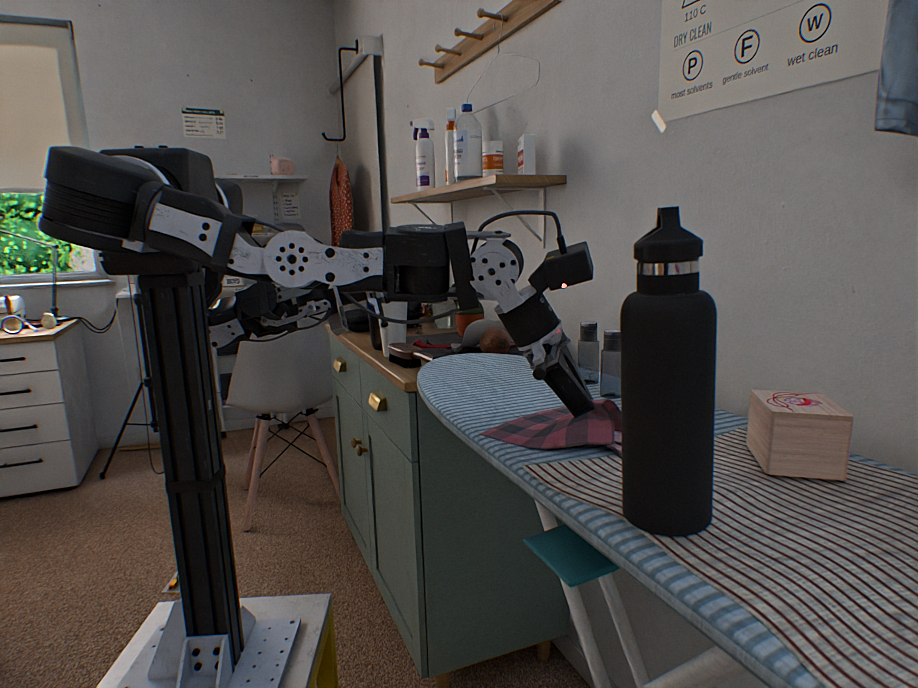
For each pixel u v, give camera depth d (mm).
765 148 890
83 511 2547
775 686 344
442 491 1342
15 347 2565
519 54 1526
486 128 1743
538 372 596
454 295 659
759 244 917
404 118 2420
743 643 367
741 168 933
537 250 1541
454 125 1739
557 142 1405
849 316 797
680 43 1021
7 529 2405
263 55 3284
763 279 916
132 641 992
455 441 1332
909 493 550
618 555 476
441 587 1384
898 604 393
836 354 820
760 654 356
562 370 644
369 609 1827
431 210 2237
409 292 646
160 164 732
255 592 1931
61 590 1973
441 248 627
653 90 1095
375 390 1549
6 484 2640
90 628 1775
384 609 1825
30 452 2654
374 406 1474
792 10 826
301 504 2554
